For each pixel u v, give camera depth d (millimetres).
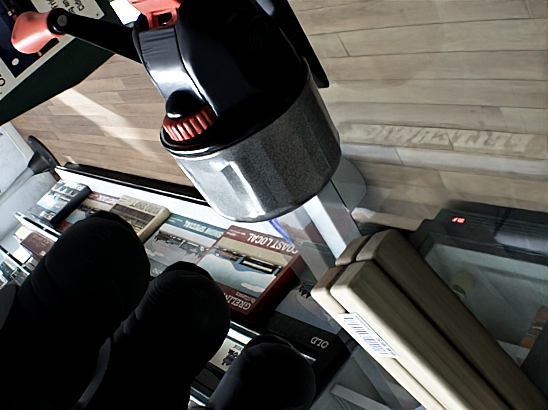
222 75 207
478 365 315
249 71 223
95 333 93
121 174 4065
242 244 2819
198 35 199
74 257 90
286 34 245
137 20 219
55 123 4331
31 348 91
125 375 108
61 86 1813
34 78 1755
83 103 3588
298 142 221
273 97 213
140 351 107
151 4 208
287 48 222
